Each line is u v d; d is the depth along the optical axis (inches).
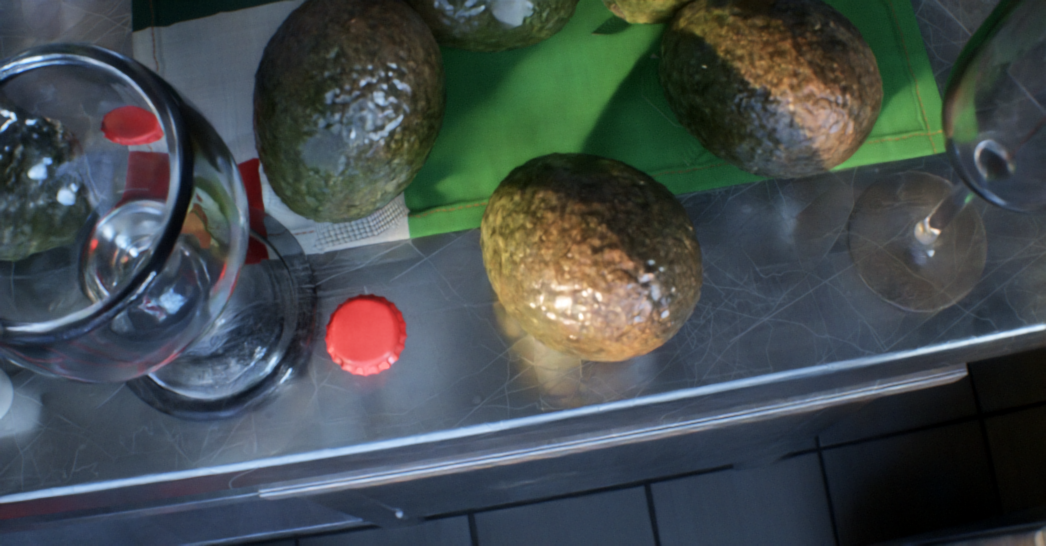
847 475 51.34
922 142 17.93
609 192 14.86
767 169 16.15
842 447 51.70
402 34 15.43
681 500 51.36
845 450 51.64
